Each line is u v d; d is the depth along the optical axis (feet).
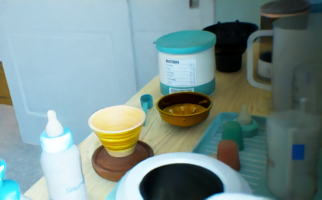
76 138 7.742
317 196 1.876
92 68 6.769
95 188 2.158
